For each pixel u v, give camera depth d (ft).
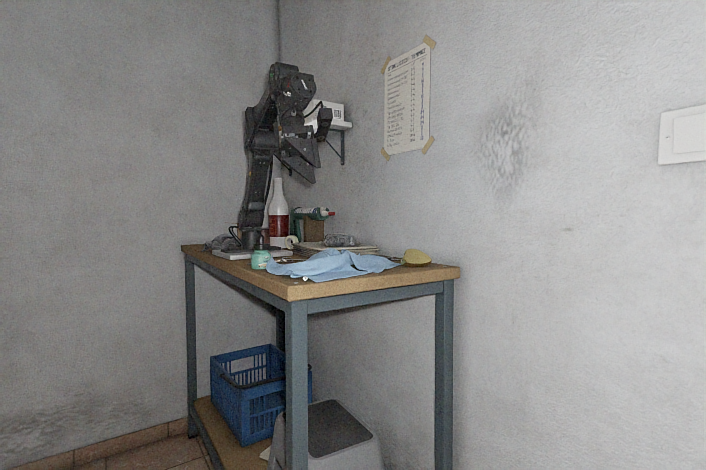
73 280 5.113
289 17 6.093
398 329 4.102
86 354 5.234
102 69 5.174
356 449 3.406
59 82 4.942
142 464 5.227
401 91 3.918
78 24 5.022
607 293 2.397
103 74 5.182
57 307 5.040
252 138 3.508
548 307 2.710
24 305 4.866
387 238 4.204
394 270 3.099
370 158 4.416
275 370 6.044
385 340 4.302
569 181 2.560
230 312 6.252
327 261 2.881
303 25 5.702
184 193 5.784
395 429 4.211
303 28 5.705
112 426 5.447
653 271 2.200
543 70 2.685
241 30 6.130
